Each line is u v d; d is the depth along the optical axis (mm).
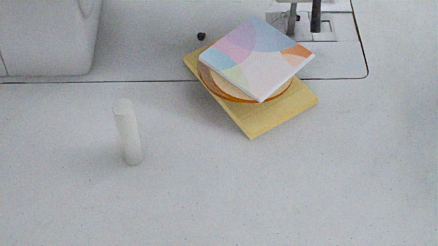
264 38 671
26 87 687
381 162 628
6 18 637
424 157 633
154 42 739
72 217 579
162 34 748
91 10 669
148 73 704
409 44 745
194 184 606
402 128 658
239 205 591
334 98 685
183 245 562
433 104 682
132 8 779
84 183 604
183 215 582
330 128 656
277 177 613
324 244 565
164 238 566
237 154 631
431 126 661
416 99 686
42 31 651
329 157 631
